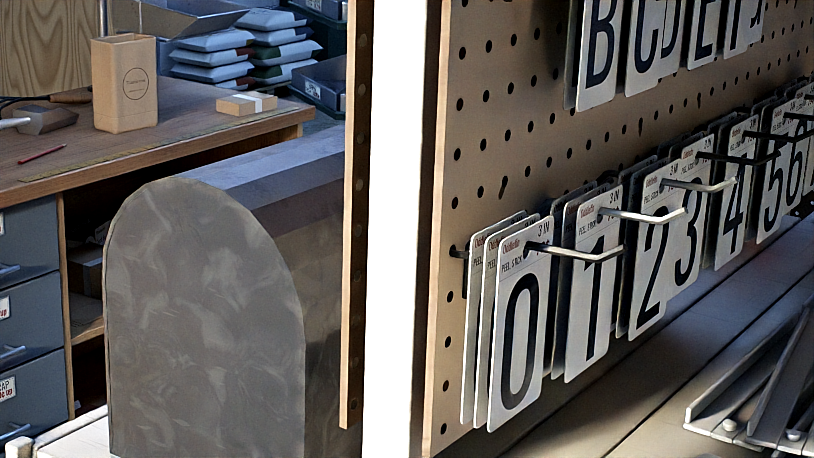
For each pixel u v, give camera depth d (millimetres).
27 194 2603
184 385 792
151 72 3043
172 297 778
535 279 643
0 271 2576
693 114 890
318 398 747
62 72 3428
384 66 619
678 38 761
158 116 3190
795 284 1230
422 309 654
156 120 3089
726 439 905
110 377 832
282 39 7360
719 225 864
